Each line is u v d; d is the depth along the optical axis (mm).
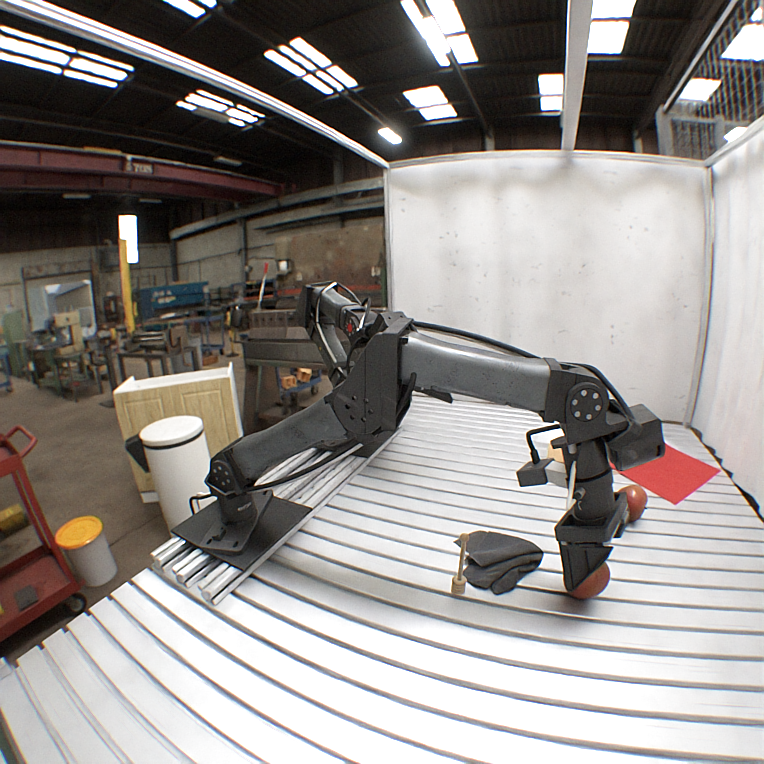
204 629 403
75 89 5212
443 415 1164
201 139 10310
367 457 834
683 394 970
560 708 281
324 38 5728
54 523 1835
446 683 336
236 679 335
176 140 9812
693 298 874
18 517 1689
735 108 5656
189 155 11348
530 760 232
